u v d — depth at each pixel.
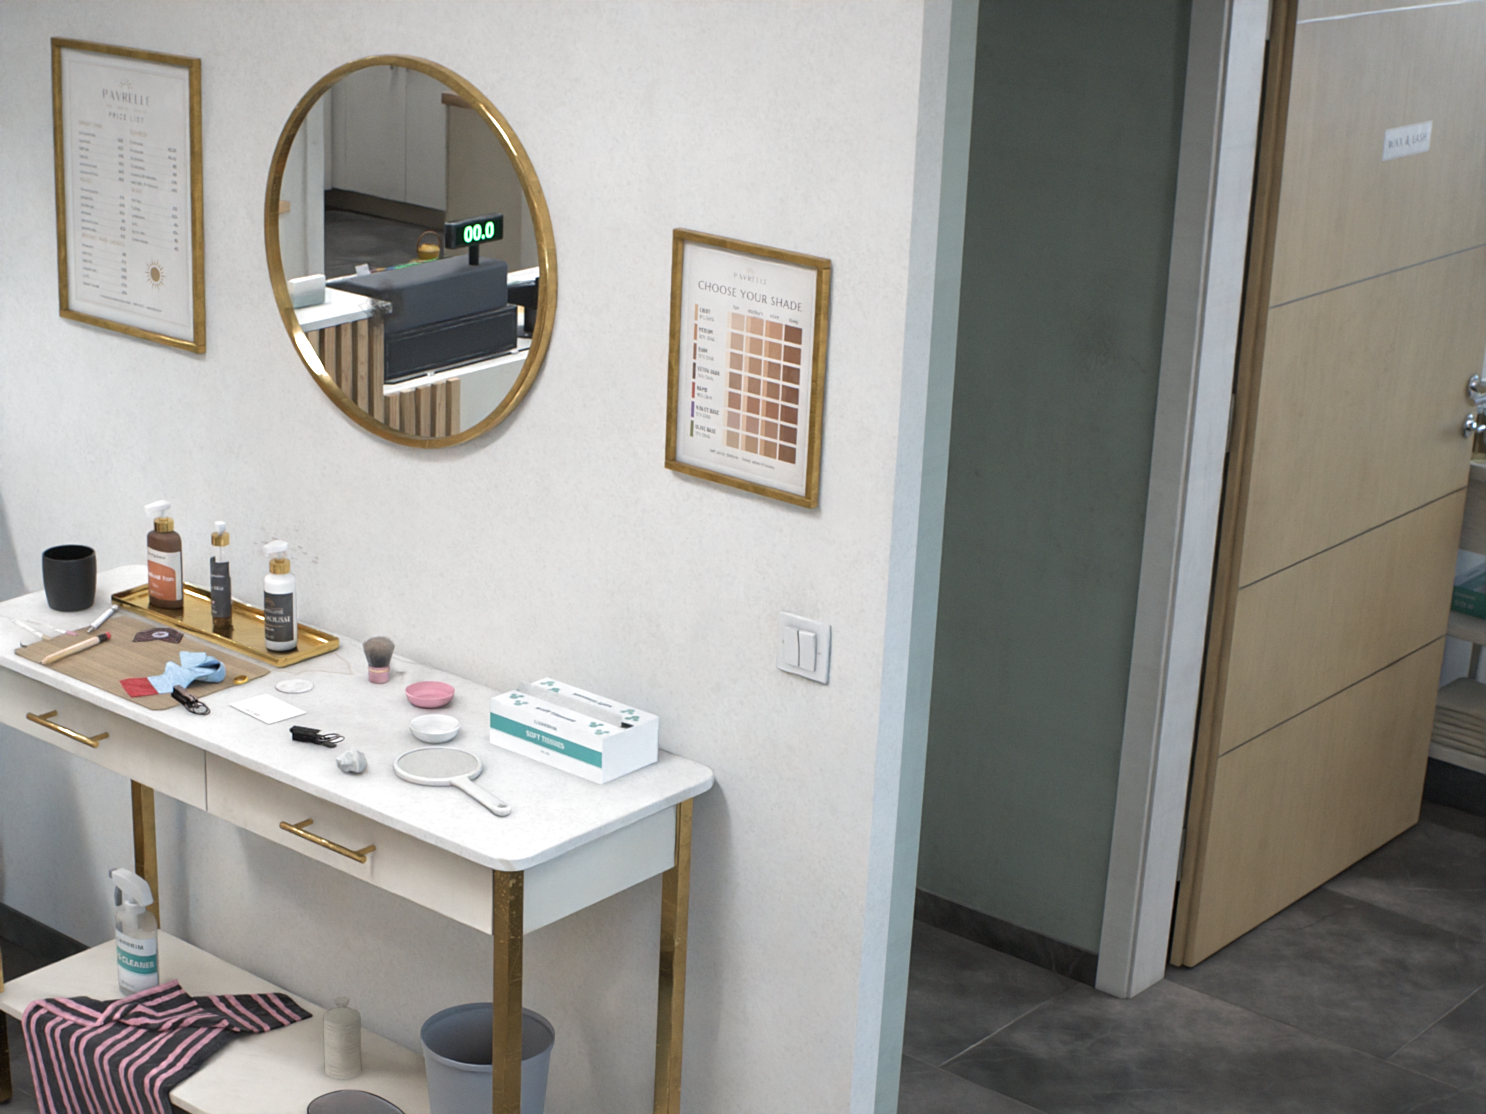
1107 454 4.980
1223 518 5.053
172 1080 4.477
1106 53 4.721
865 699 3.797
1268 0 4.611
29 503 4.949
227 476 4.555
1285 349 4.966
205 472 4.590
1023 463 5.109
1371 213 5.074
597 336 3.921
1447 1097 4.987
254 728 4.094
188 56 4.307
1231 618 5.126
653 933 4.211
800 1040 4.074
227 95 4.281
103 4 4.413
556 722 3.962
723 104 3.645
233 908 4.899
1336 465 5.263
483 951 4.484
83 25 4.461
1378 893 5.778
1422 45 5.043
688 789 3.941
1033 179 4.903
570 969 4.359
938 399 3.671
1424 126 5.141
